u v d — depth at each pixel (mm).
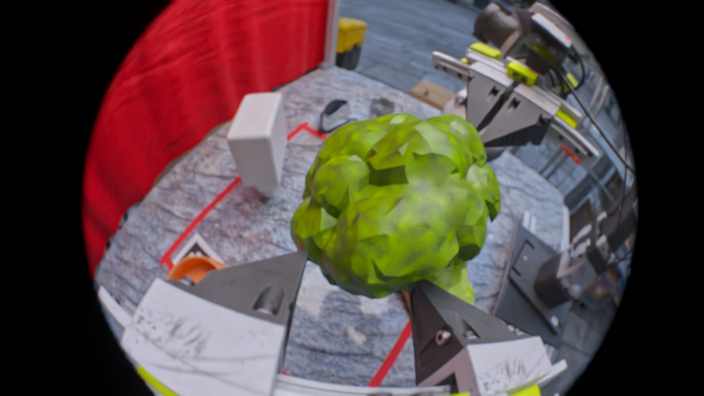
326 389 53
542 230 510
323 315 356
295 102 638
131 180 352
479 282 417
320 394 51
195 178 458
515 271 382
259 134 305
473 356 57
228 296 60
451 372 62
